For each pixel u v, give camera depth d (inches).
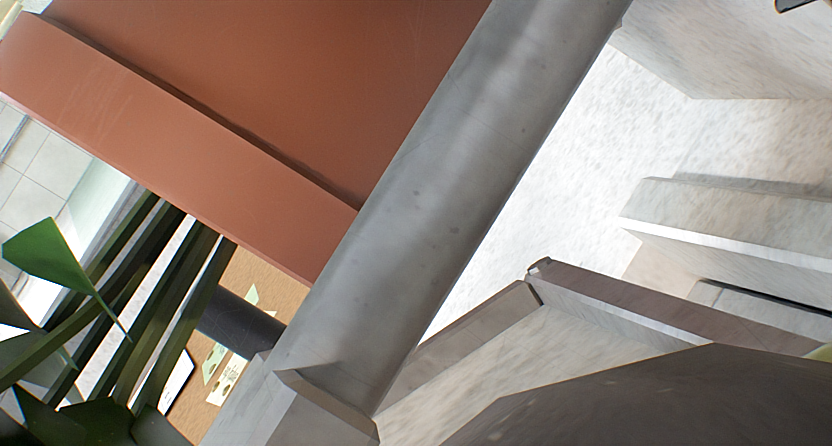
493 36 11.91
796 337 11.33
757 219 26.78
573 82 12.00
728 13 24.52
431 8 22.56
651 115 36.12
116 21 22.40
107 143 21.70
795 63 24.94
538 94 11.86
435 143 11.86
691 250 29.91
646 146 35.28
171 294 23.79
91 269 24.51
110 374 24.98
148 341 23.69
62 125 21.93
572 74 11.97
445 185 11.79
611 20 12.02
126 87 21.77
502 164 11.87
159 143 21.59
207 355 63.20
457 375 16.10
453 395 15.60
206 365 62.88
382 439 15.61
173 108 21.61
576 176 38.34
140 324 24.96
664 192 31.09
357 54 22.19
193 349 68.12
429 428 15.11
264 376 11.92
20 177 240.05
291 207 21.76
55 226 21.77
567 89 11.99
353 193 22.25
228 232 21.61
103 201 173.77
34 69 22.46
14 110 239.53
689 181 30.65
